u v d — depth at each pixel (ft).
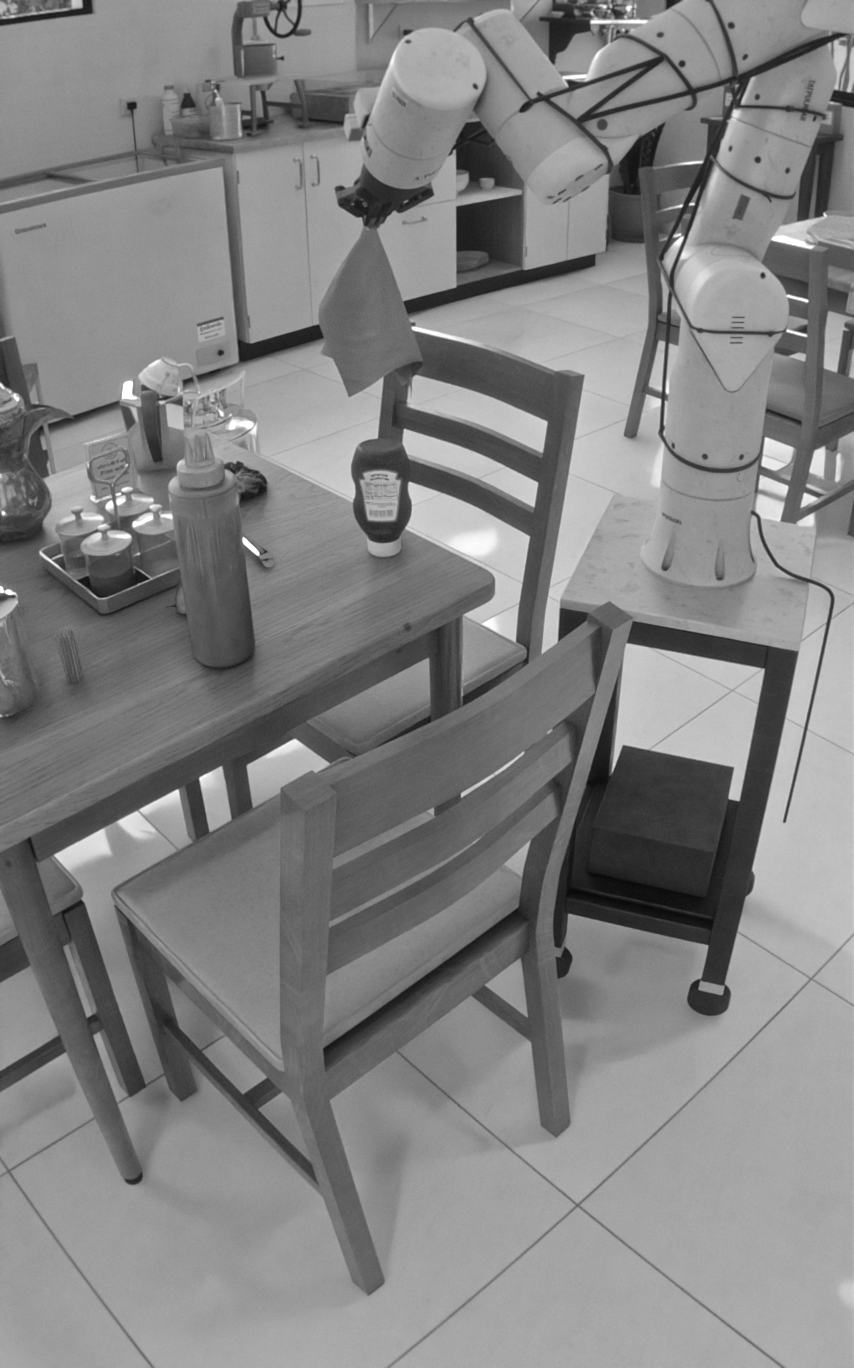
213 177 12.534
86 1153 5.158
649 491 11.100
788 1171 5.056
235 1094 4.763
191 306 13.150
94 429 12.655
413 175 3.911
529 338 15.066
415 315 15.978
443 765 3.222
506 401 5.862
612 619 3.596
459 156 16.878
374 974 4.271
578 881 5.738
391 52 15.689
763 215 4.132
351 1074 4.141
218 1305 4.526
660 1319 4.461
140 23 12.874
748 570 4.824
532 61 3.561
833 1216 4.832
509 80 3.558
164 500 5.454
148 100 13.487
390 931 3.641
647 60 3.483
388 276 4.640
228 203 13.208
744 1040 5.727
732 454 4.466
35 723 3.974
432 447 11.997
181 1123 5.330
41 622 4.541
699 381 4.320
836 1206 4.876
